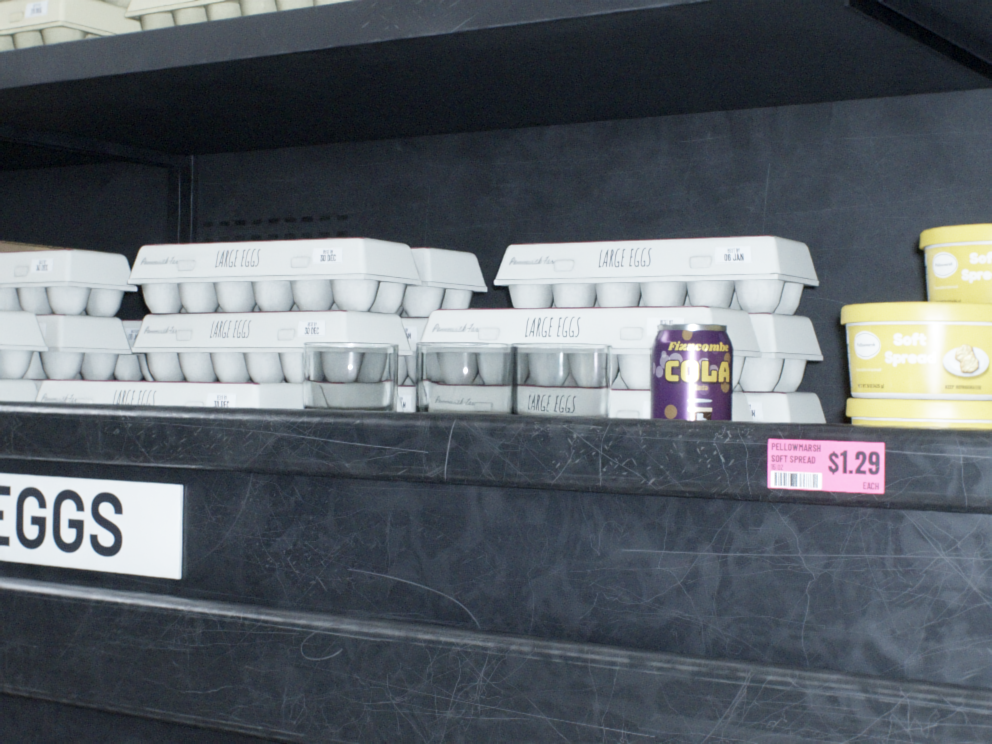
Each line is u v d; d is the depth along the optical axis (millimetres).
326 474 1249
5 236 2629
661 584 1108
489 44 1582
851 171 1861
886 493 1006
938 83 1741
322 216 2277
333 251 1601
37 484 1434
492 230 2124
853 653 1034
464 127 2091
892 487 1003
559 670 1115
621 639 1124
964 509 984
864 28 1485
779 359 1494
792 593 1057
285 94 1874
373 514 1240
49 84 1837
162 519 1352
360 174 2242
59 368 1798
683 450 1080
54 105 1977
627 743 1086
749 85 1771
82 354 1817
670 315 1398
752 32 1509
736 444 1060
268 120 2062
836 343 1868
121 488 1378
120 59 1721
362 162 2241
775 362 1492
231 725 1275
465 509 1195
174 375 1731
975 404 1128
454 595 1199
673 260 1541
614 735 1091
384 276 1608
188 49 1669
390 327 1625
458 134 2155
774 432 1048
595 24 1487
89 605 1360
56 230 2565
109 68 1730
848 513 1037
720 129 1951
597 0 1411
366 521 1244
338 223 2261
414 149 2193
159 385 1536
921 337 1140
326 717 1223
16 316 1729
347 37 1558
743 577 1075
